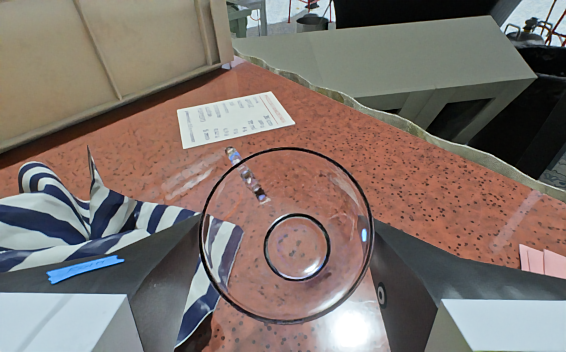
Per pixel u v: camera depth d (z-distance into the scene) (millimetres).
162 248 85
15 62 333
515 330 53
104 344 53
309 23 3306
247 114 408
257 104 428
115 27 390
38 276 69
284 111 409
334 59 1043
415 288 71
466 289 65
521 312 57
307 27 3026
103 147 364
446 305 58
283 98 441
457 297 63
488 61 1049
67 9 346
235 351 184
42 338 52
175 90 480
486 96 1070
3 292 65
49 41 347
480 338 52
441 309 59
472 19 1156
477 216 256
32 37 335
